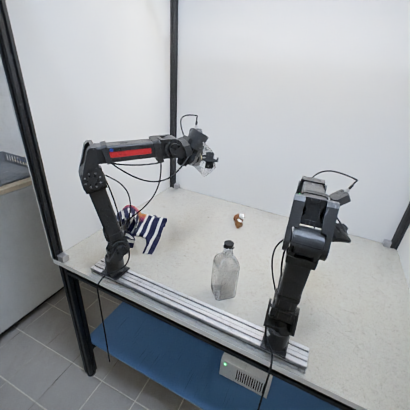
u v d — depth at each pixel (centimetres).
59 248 98.9
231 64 125.7
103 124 106.4
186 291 90.8
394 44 98.2
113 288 90.0
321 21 104.8
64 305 172.5
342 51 105.6
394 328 83.5
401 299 95.1
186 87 139.9
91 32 91.3
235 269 83.4
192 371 118.5
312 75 113.2
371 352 75.5
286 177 135.6
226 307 85.9
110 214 79.7
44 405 122.4
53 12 78.5
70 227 104.5
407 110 104.1
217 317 78.6
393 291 98.4
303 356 69.7
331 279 101.8
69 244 106.2
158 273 97.6
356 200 125.3
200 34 126.4
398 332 82.3
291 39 111.4
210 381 115.3
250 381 110.8
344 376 68.8
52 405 122.6
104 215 78.9
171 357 123.5
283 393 113.2
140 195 141.5
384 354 75.3
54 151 90.1
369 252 119.8
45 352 144.3
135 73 115.3
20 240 141.5
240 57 122.8
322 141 121.7
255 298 90.3
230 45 122.6
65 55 85.1
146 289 86.9
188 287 92.5
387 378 69.2
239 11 115.7
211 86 133.9
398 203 118.2
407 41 96.4
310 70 112.8
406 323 85.6
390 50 99.3
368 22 98.9
